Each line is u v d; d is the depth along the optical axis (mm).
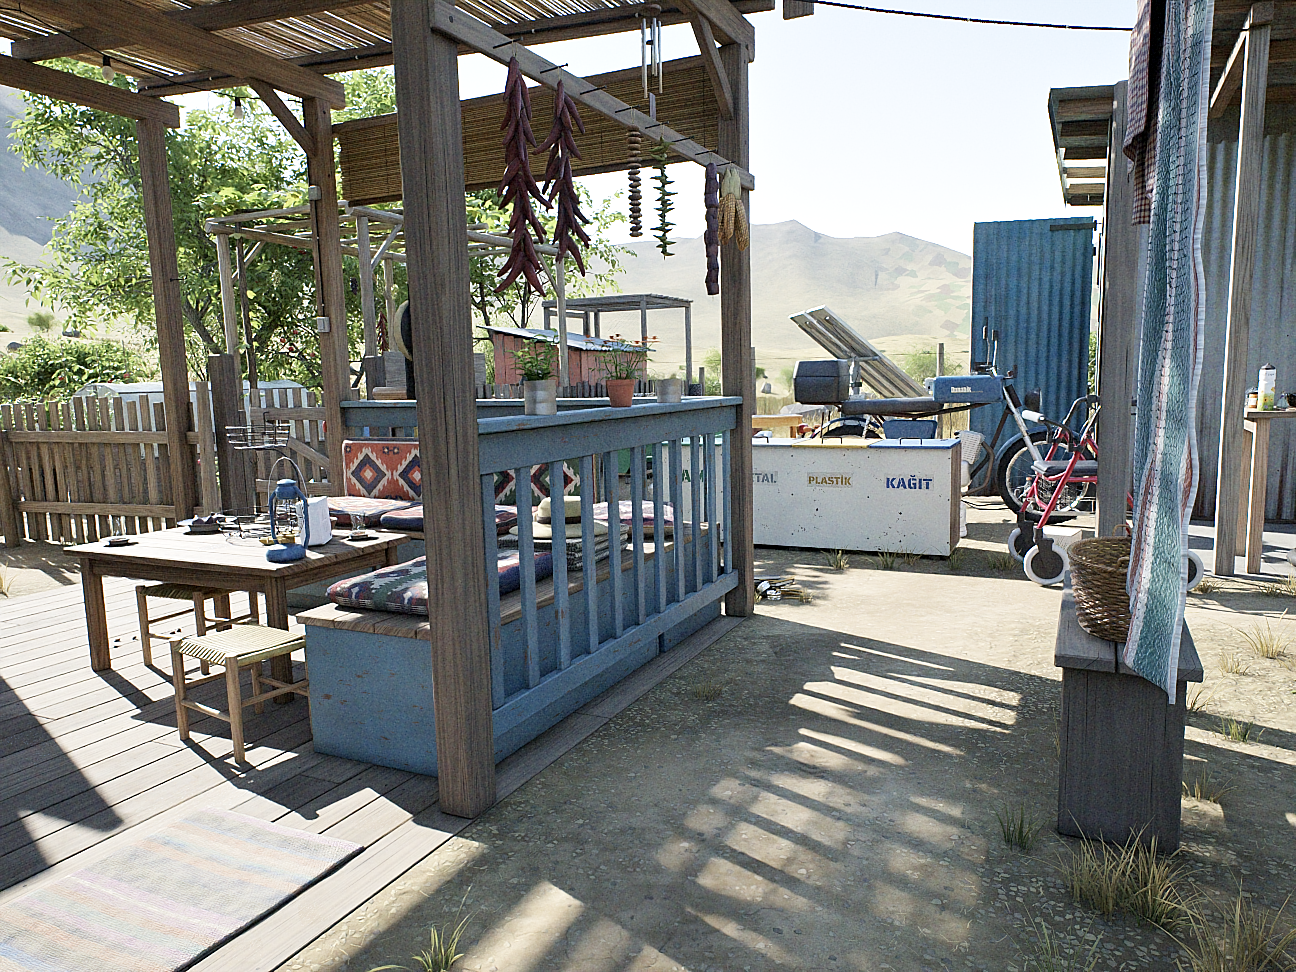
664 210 2737
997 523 5912
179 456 5191
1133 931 1651
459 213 1986
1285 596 3933
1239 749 2407
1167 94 1019
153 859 1974
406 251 1999
